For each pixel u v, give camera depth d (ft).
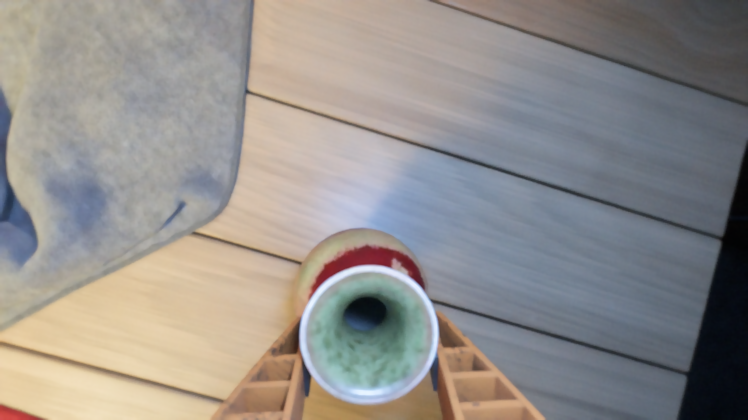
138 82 0.840
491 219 0.911
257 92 0.887
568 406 0.910
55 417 0.835
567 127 0.930
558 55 0.934
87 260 0.792
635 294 0.929
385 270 0.366
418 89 0.908
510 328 0.907
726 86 0.960
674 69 0.952
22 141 0.785
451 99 0.913
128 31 0.844
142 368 0.849
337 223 0.887
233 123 0.870
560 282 0.917
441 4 0.929
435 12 0.917
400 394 0.363
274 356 0.384
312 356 0.359
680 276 0.938
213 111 0.867
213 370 0.859
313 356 0.360
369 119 0.899
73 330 0.842
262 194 0.877
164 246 0.855
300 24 0.894
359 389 0.363
